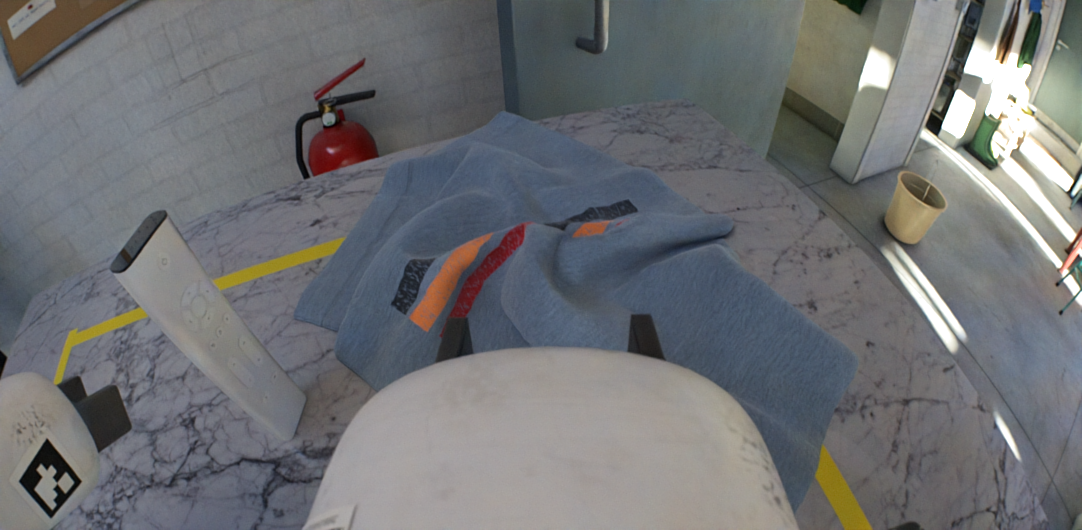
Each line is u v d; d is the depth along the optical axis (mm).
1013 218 1749
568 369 57
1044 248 1554
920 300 1387
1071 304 1241
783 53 1011
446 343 87
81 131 570
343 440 60
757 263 359
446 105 945
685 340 292
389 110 899
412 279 302
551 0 537
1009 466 195
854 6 1650
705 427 51
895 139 1822
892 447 234
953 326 1283
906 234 1564
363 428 58
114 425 112
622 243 310
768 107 1140
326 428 275
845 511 212
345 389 295
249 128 783
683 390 57
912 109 1691
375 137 931
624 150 482
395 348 289
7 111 417
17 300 670
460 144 493
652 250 334
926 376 266
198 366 192
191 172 779
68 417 85
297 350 319
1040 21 1485
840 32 1854
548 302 267
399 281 306
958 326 1279
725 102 973
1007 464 197
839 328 307
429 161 424
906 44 1301
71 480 77
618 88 727
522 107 632
